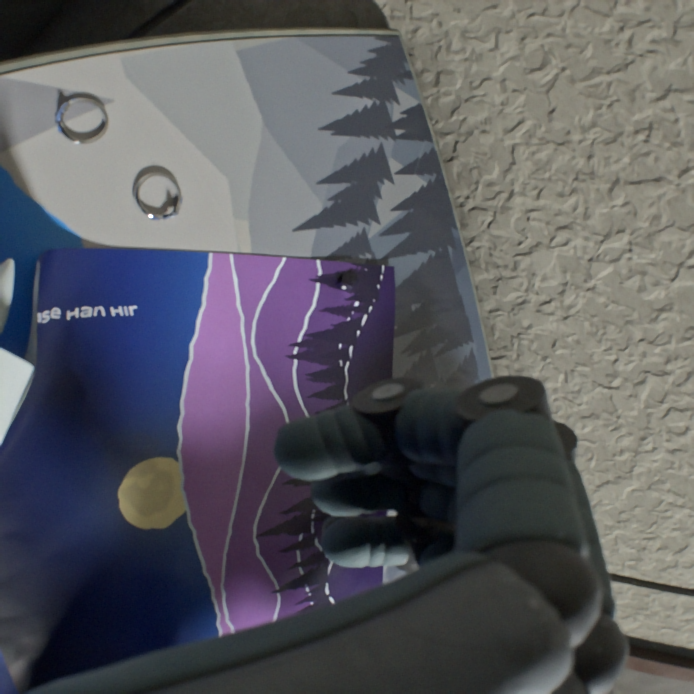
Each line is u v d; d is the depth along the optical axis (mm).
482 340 375
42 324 174
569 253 321
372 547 124
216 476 233
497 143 314
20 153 165
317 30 254
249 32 226
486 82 296
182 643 222
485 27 275
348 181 276
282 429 101
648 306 301
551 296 344
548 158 298
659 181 260
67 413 186
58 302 179
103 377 195
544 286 344
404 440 88
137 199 197
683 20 200
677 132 239
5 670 162
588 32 239
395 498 121
